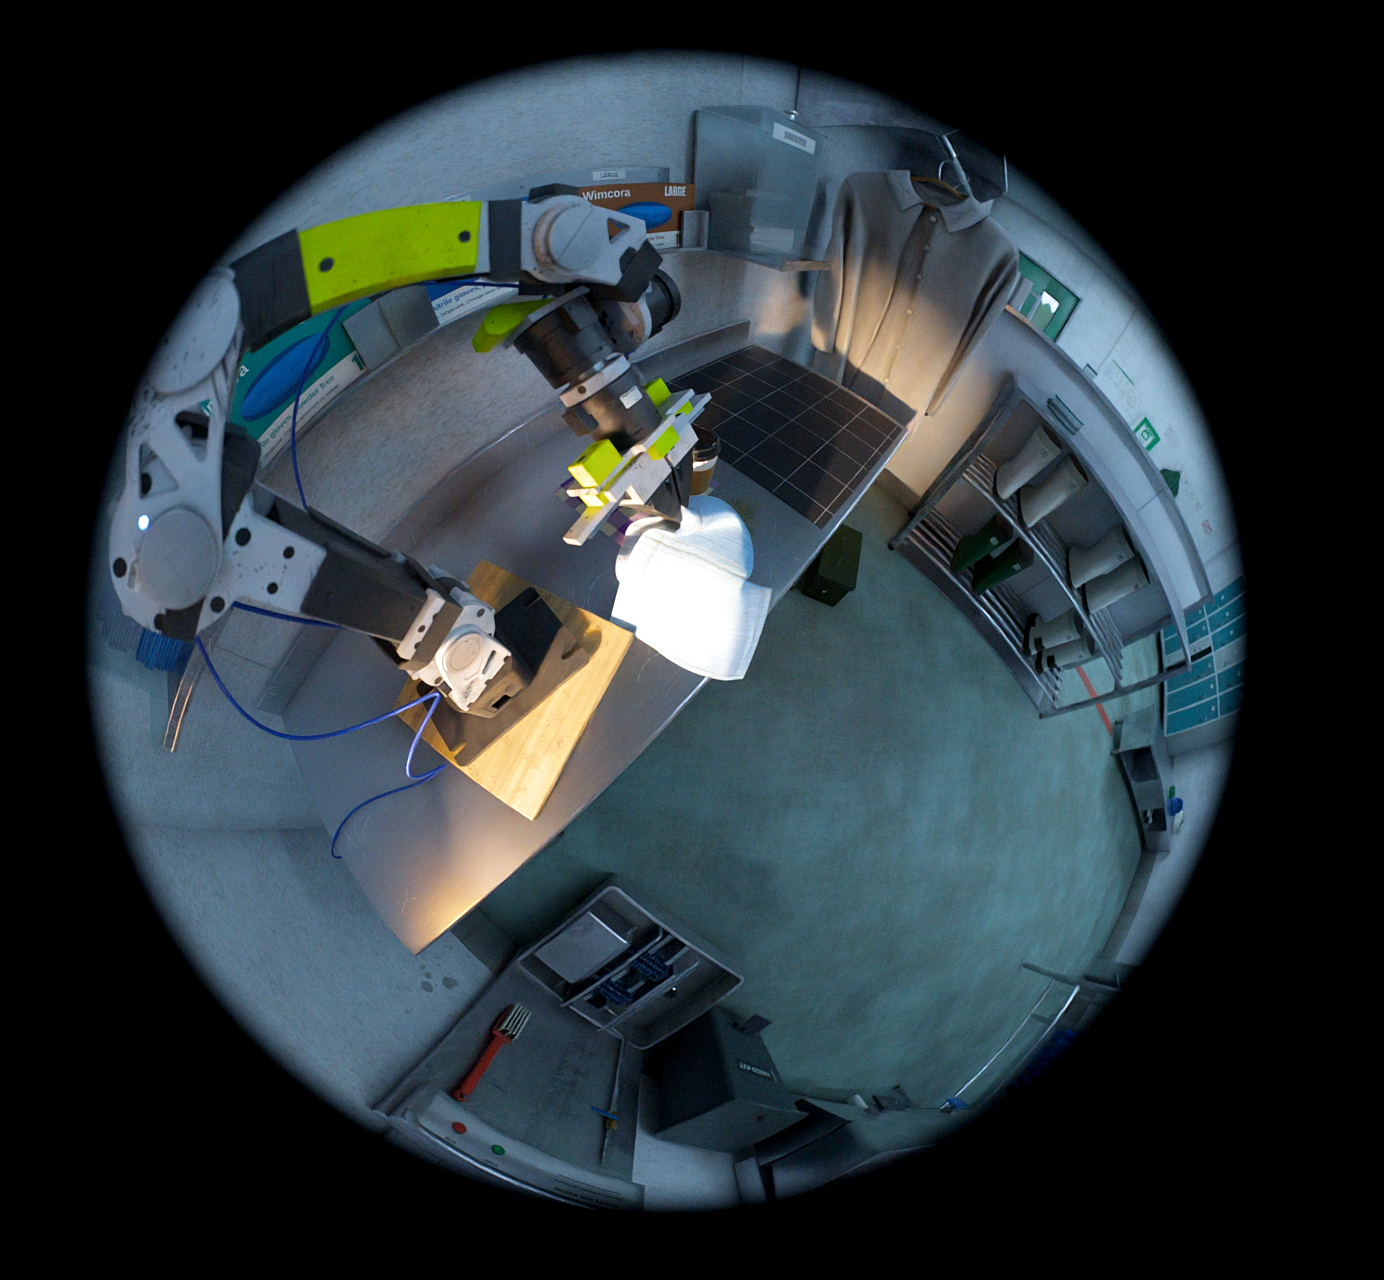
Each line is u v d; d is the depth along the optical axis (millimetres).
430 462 422
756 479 524
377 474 359
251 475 63
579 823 1108
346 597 139
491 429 470
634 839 1093
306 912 344
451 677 262
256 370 98
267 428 148
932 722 1218
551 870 1041
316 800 336
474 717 373
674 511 315
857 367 788
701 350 654
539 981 743
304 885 403
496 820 356
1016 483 790
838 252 472
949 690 1264
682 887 1031
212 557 54
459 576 465
